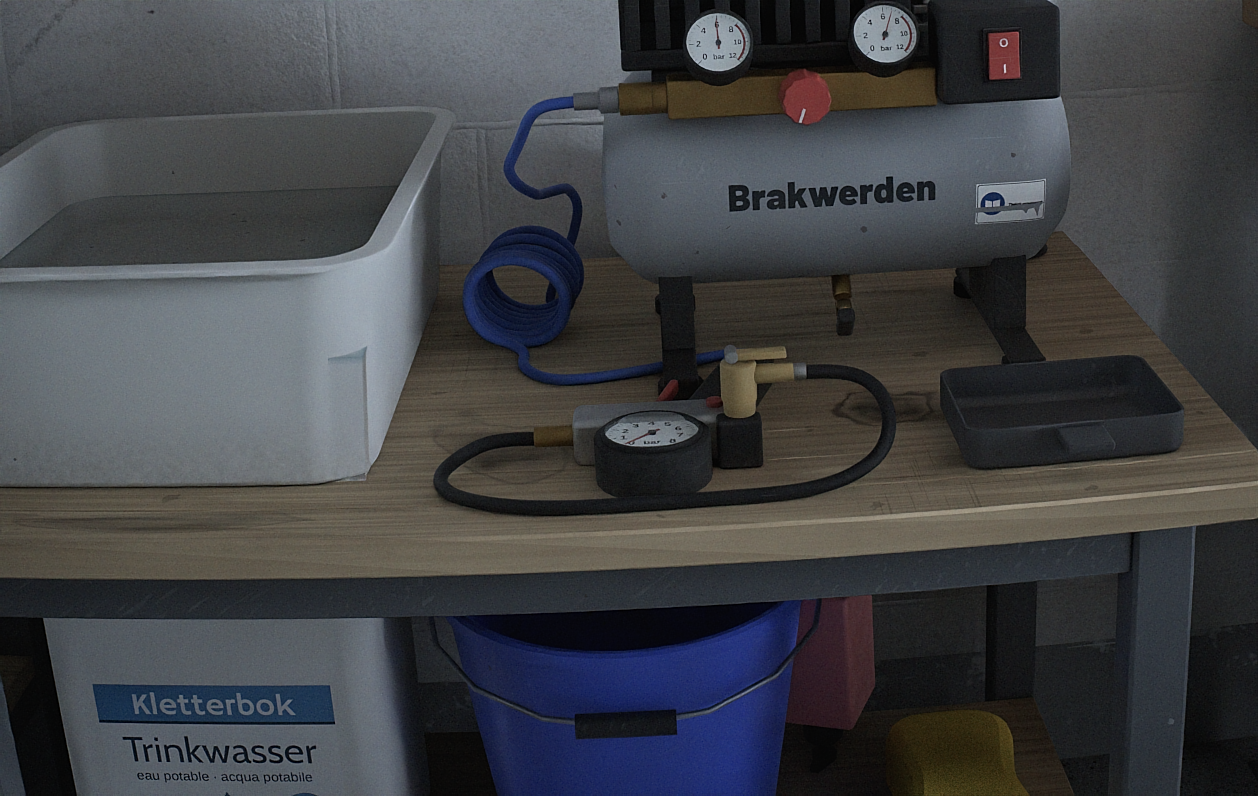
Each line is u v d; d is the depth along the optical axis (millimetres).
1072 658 1608
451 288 1443
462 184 1523
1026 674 1504
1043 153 1179
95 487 1038
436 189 1385
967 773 1287
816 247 1190
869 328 1297
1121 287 1555
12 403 1018
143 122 1440
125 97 1504
